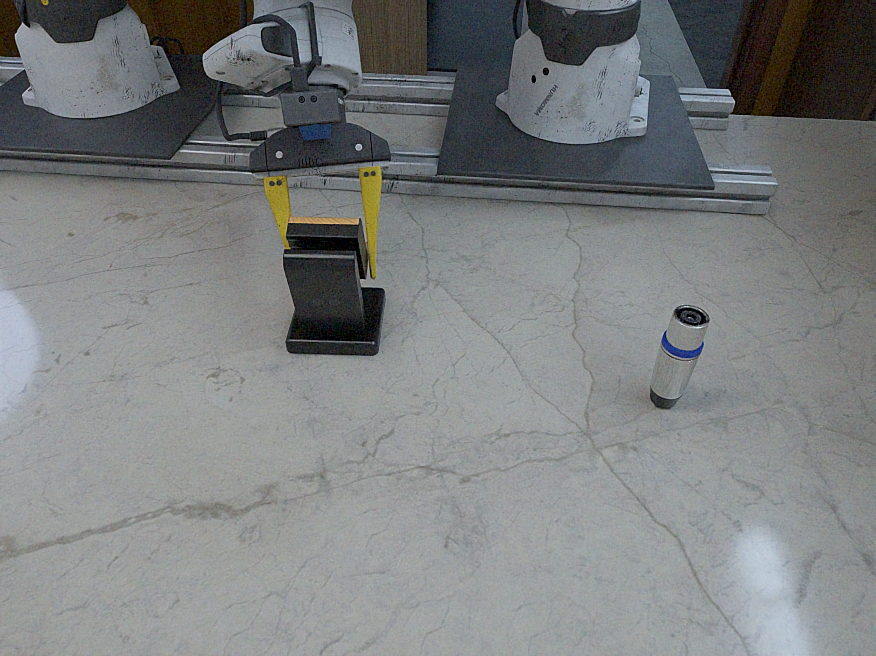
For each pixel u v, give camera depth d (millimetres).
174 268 679
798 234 727
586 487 489
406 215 752
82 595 428
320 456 508
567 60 729
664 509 476
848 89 1442
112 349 592
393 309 633
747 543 456
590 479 494
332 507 476
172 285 658
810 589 433
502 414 539
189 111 838
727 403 549
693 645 406
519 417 537
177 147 773
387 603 425
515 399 551
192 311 630
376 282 663
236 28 1870
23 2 748
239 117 931
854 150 868
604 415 539
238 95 946
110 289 654
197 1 1833
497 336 607
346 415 538
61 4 746
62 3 746
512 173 729
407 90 915
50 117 824
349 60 561
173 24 1883
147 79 847
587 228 734
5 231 725
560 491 486
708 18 3370
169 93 877
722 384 564
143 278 666
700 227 737
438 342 601
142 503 477
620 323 620
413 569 441
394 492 485
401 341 601
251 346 596
